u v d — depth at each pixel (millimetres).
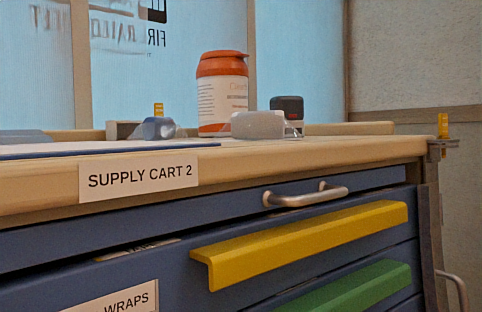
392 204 509
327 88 1568
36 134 574
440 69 1408
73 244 267
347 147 465
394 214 501
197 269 336
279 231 384
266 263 347
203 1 1157
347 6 1654
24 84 836
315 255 445
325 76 1559
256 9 1303
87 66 922
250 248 337
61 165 250
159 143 411
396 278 499
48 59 868
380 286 474
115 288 287
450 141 581
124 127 809
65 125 889
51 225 258
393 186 649
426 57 1439
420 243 596
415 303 597
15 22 828
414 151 577
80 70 911
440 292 622
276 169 383
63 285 263
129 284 294
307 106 1484
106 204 282
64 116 888
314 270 444
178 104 1095
